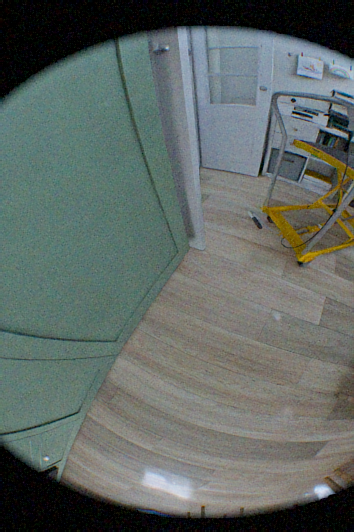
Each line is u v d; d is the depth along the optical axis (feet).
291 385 1.755
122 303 1.458
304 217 3.366
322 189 3.929
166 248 1.799
